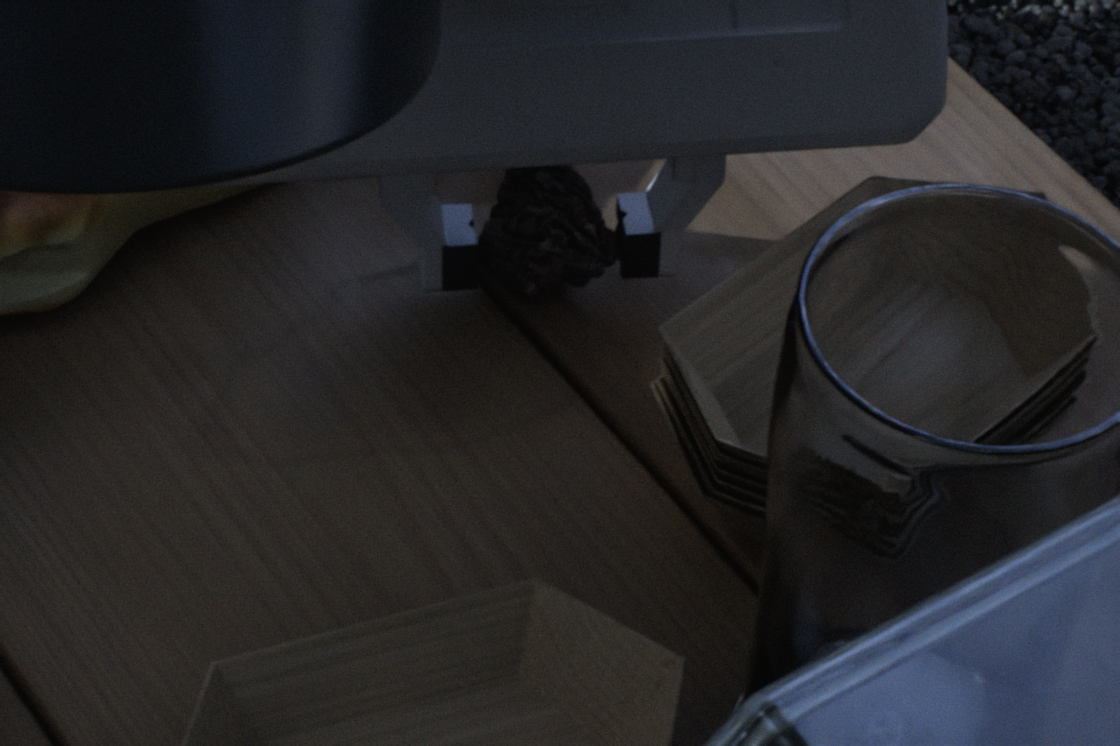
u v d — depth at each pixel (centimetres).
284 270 80.6
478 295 80.3
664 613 73.3
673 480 76.3
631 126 74.9
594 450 76.7
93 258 78.3
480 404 77.6
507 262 78.4
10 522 74.2
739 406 74.5
